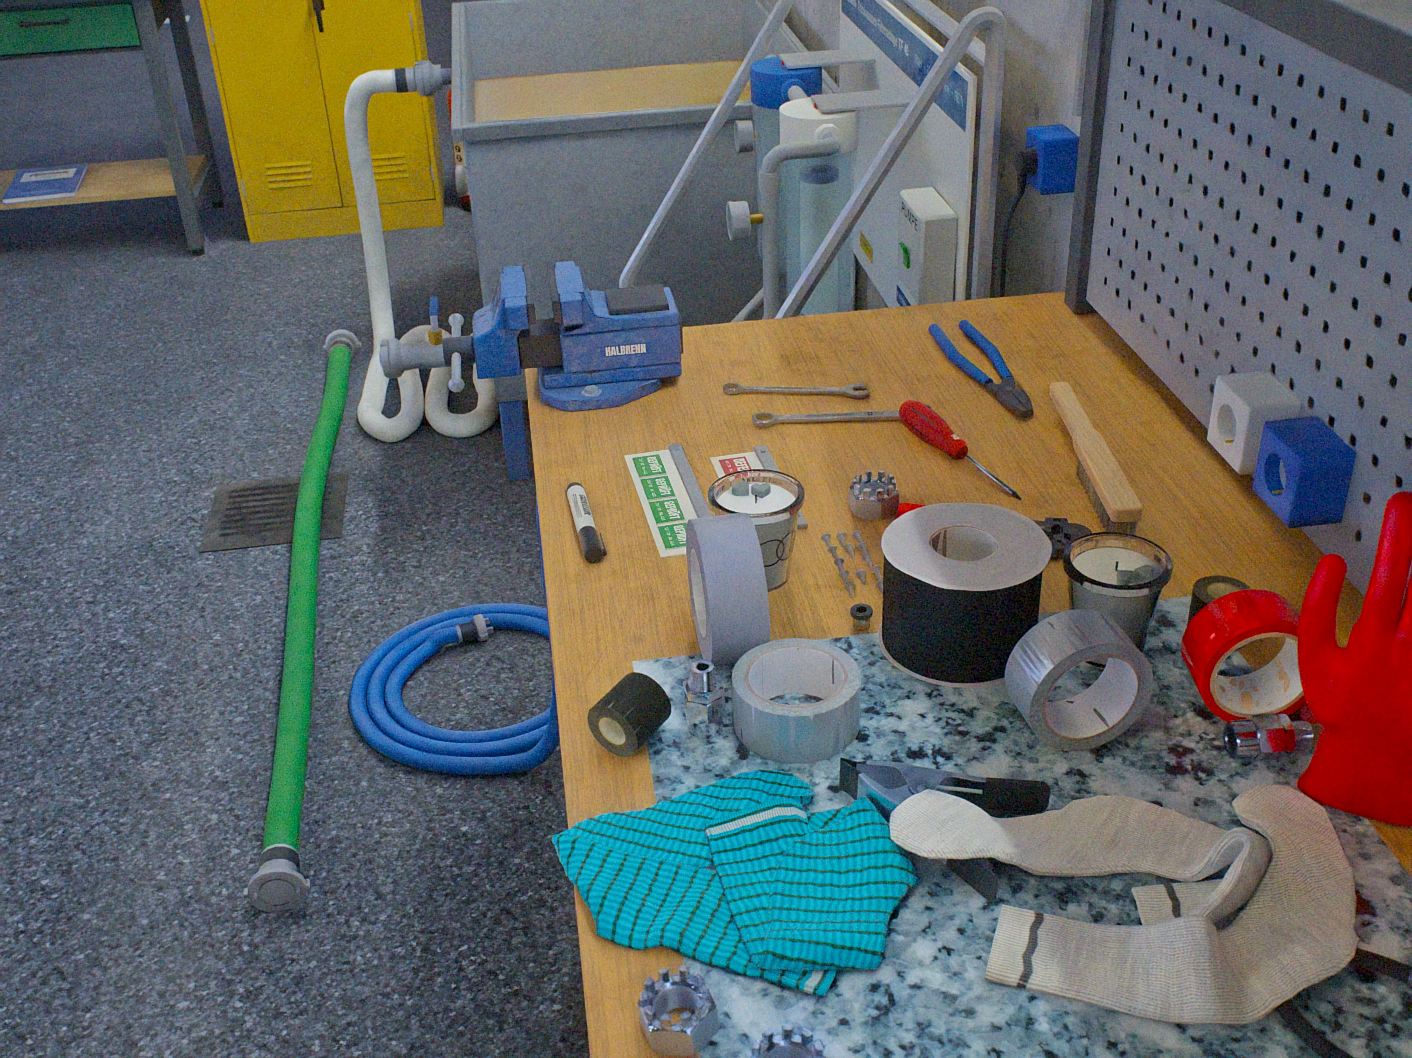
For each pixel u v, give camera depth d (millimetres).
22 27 4315
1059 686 1266
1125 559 1278
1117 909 1049
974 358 1825
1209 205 1545
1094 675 1277
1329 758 1106
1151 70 1648
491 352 1728
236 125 4619
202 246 4712
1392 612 1025
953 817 1078
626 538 1501
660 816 1141
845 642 1332
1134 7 1674
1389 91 1209
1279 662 1234
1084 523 1491
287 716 2614
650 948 1038
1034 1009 978
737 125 2741
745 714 1196
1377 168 1238
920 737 1217
